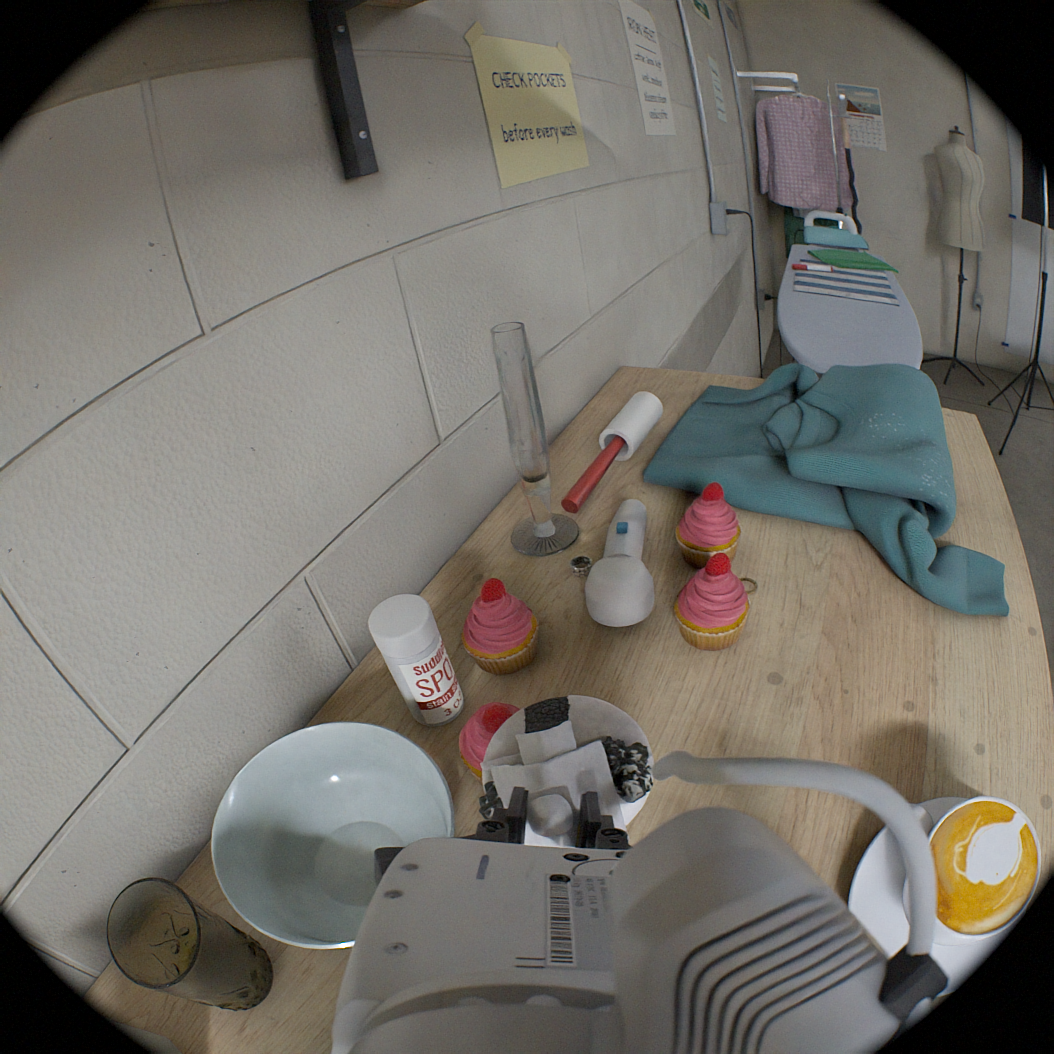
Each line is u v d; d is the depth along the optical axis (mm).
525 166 613
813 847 299
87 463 269
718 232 1538
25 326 212
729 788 355
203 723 368
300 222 370
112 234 244
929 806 276
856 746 351
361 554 504
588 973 93
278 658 432
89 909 257
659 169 1058
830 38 2034
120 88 202
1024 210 1618
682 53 1166
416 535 570
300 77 318
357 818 374
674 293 1240
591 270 825
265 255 352
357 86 347
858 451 521
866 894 248
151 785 324
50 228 205
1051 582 1360
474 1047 58
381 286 462
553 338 752
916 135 2170
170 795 339
